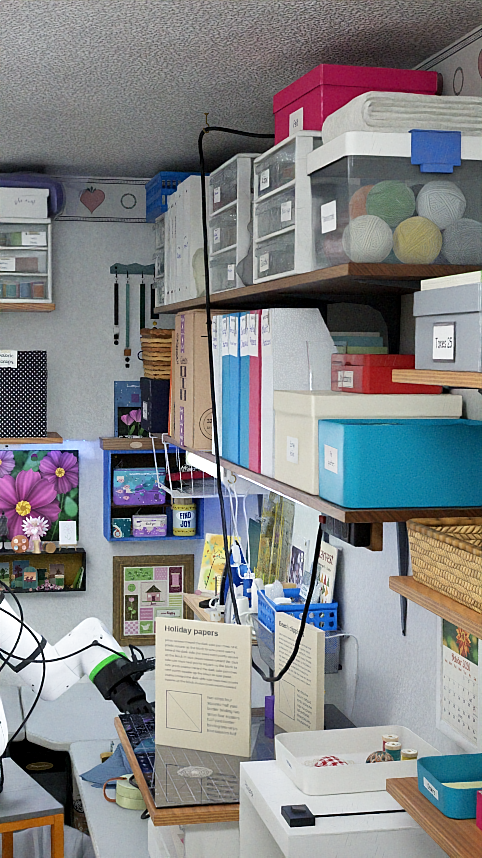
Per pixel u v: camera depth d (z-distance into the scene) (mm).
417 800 1885
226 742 2685
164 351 3871
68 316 4170
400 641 2641
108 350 4203
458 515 2035
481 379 1606
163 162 3844
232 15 2161
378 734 2365
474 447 2051
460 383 1675
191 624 2703
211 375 2994
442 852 2016
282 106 2486
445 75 2372
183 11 2138
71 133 3344
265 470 2562
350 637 2987
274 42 2347
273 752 2701
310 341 2513
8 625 3114
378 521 2009
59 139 3440
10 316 4132
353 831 1983
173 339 3602
